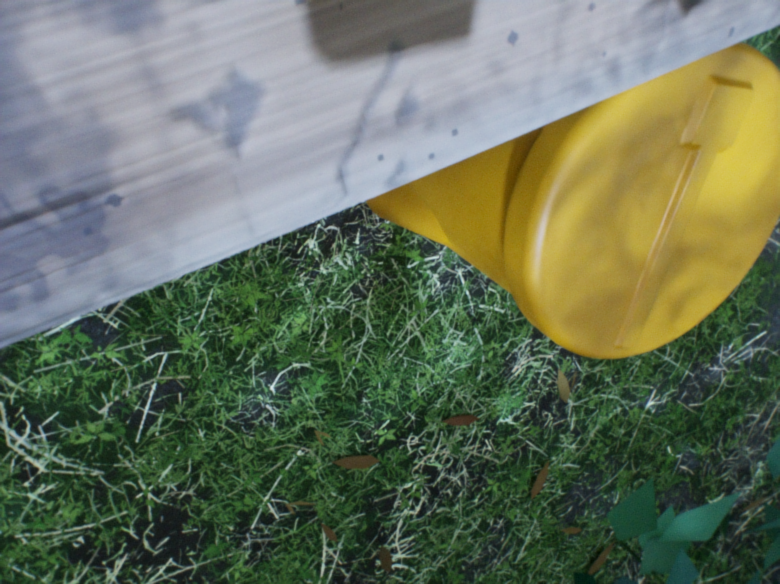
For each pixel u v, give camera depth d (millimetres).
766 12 125
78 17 81
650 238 830
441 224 965
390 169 106
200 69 89
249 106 93
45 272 91
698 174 805
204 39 88
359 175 104
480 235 876
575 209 761
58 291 93
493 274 912
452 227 937
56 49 82
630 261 832
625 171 768
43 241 90
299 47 93
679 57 122
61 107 84
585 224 776
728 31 123
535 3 105
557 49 110
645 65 119
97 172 89
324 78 96
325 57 95
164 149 91
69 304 94
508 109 111
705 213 852
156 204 93
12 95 82
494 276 916
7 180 85
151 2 84
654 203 808
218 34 88
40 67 82
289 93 95
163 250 96
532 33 107
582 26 110
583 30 111
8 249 88
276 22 90
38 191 87
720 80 765
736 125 797
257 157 97
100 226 92
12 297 91
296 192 101
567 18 109
